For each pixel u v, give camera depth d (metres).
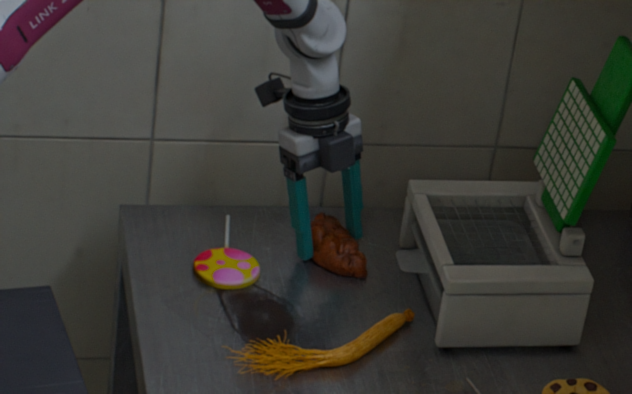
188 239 1.946
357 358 1.806
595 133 1.834
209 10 1.951
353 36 2.015
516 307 1.846
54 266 2.064
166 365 1.747
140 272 1.875
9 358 1.734
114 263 2.084
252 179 2.075
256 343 1.804
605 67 1.875
